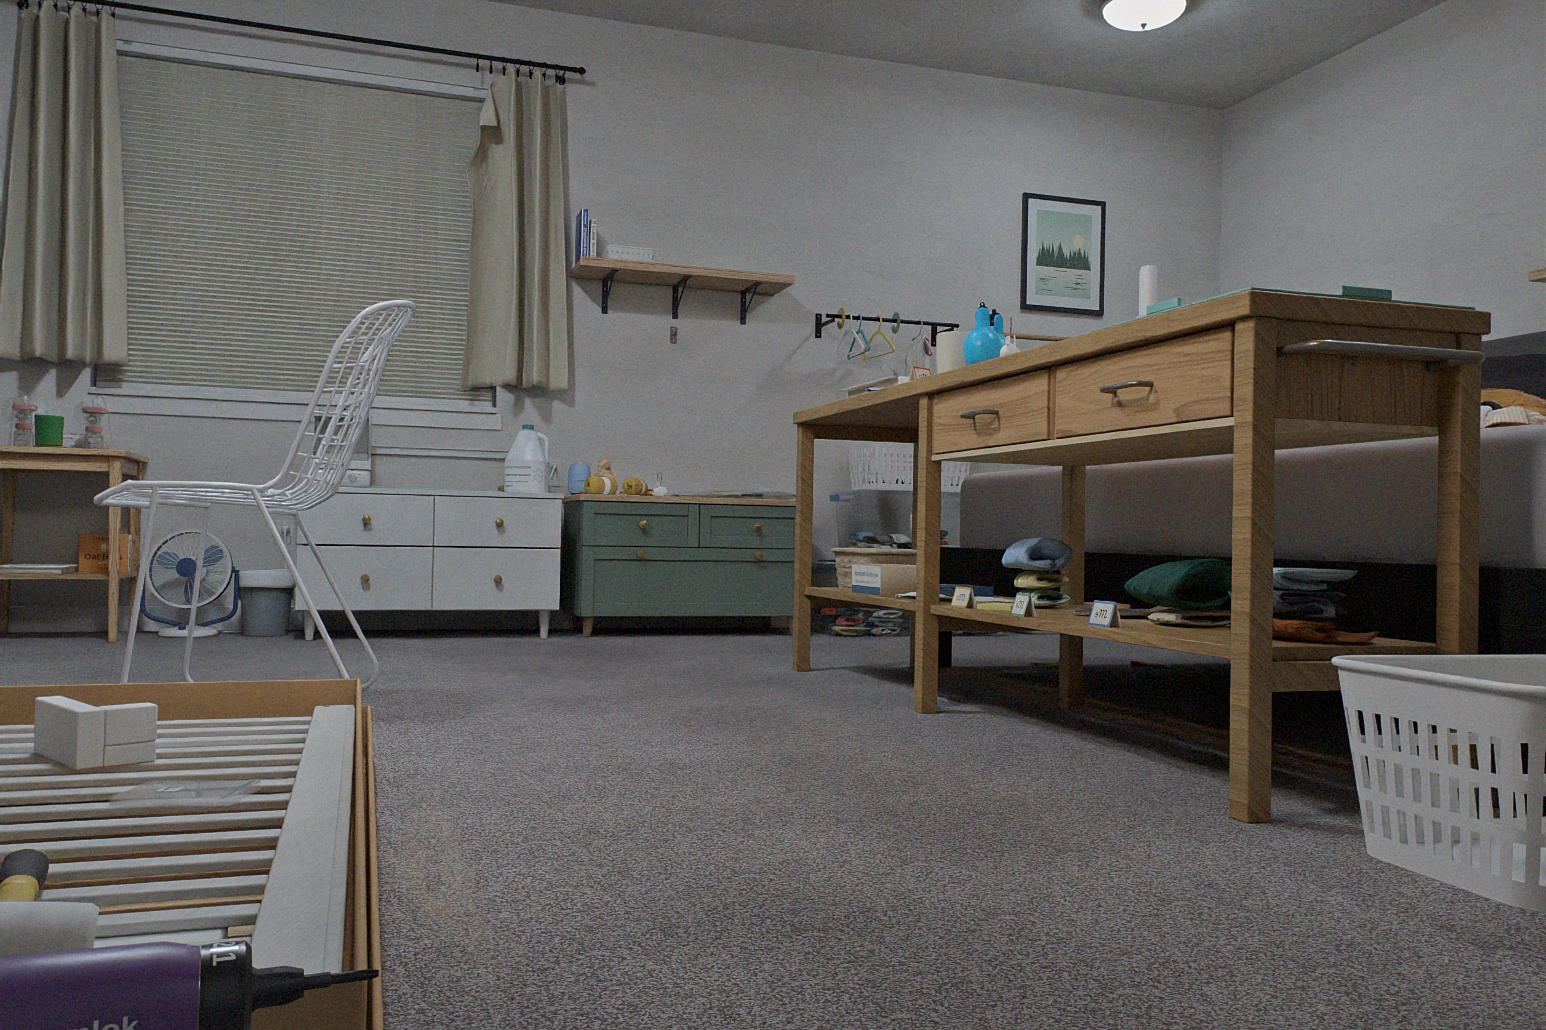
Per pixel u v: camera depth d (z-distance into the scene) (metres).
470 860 1.450
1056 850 1.550
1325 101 5.281
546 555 4.414
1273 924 1.270
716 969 1.103
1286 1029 0.998
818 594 3.406
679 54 5.082
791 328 5.223
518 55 4.879
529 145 4.806
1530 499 1.903
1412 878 1.461
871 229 5.341
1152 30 5.003
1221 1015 1.023
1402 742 1.490
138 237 4.499
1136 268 5.753
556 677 3.268
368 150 4.742
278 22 4.607
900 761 2.140
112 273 4.304
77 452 3.976
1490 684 1.353
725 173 5.138
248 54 4.574
